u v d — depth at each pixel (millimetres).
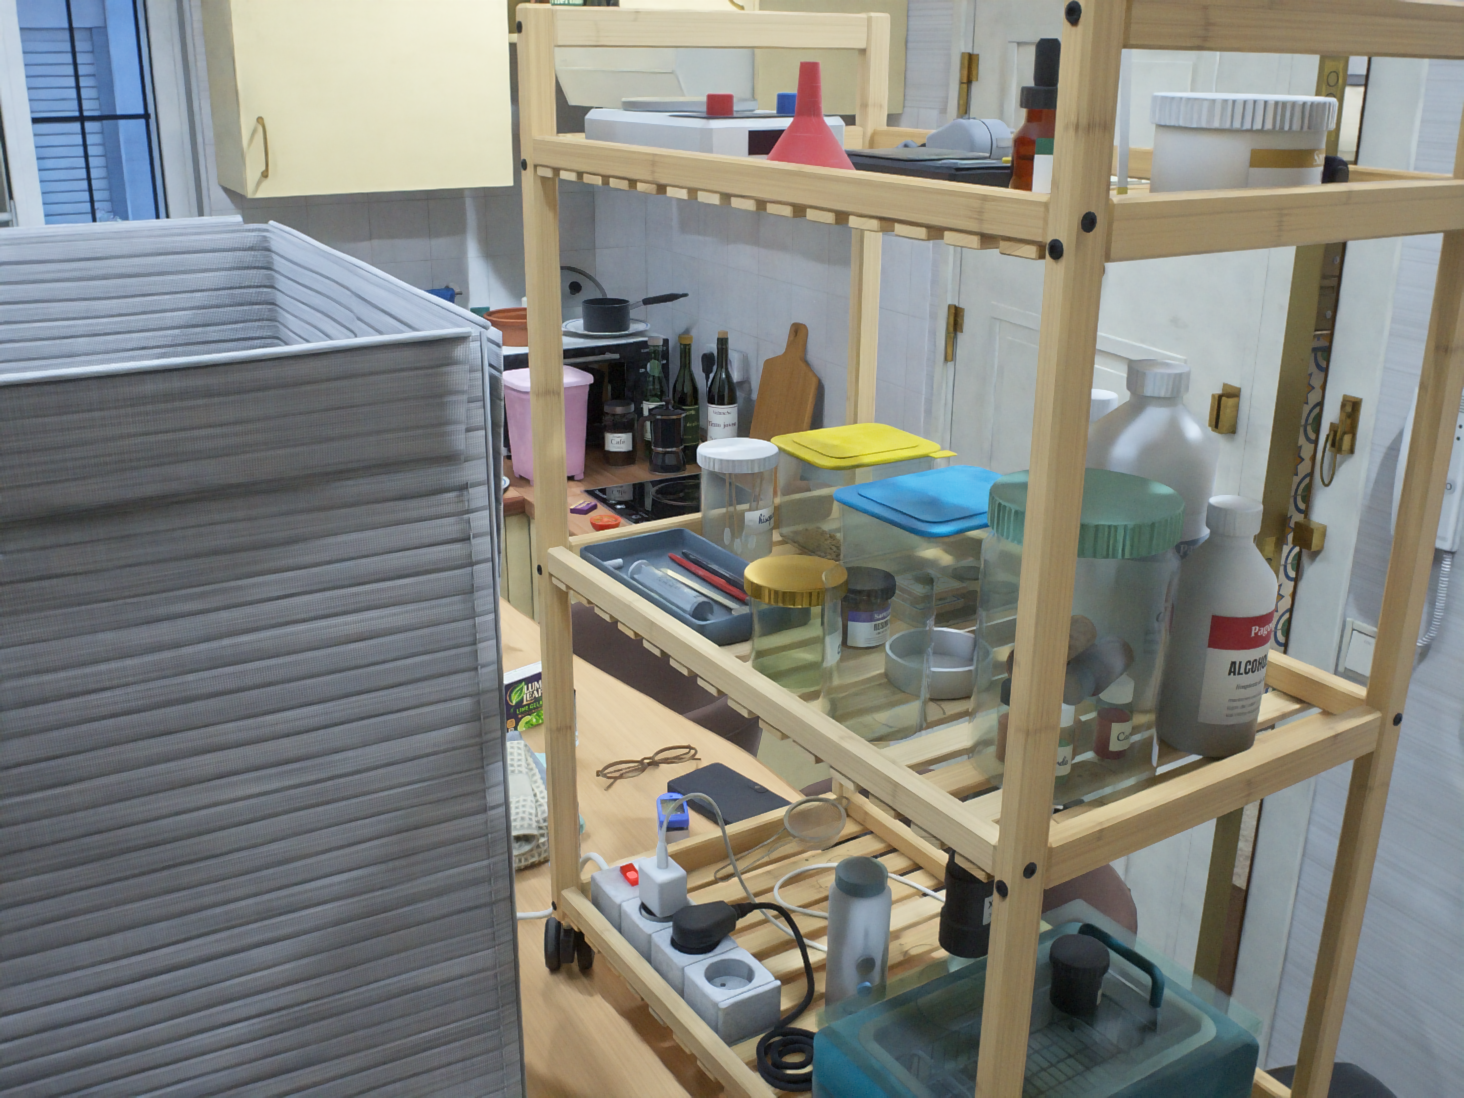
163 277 1051
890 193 690
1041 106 771
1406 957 1989
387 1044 753
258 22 2833
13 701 604
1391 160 1803
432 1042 767
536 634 2021
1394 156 1798
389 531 667
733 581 1089
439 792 722
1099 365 2293
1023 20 2359
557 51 2923
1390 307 1846
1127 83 739
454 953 756
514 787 1459
